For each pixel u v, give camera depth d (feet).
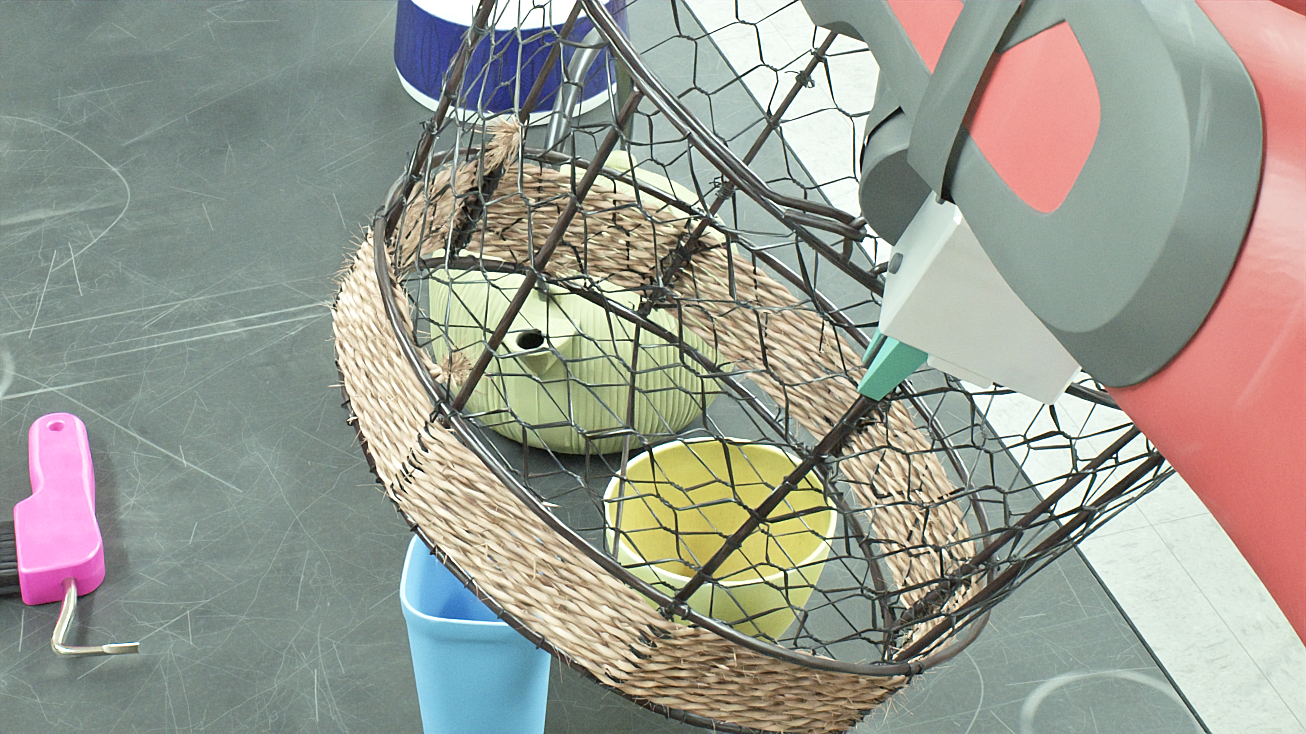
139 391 5.159
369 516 4.872
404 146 5.745
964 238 2.681
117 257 5.482
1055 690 4.491
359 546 4.814
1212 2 1.809
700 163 5.664
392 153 5.727
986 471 4.909
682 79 5.903
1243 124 1.699
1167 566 9.143
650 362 4.781
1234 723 8.589
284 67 5.989
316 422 5.074
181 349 5.251
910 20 2.058
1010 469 4.910
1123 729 4.419
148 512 4.899
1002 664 4.541
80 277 5.435
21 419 5.108
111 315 5.339
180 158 5.738
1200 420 1.711
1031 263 1.815
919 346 2.771
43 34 6.124
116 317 5.334
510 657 4.206
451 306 4.876
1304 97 1.704
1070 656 4.549
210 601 4.720
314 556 4.798
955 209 2.685
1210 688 8.709
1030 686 4.500
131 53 6.053
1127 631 4.589
